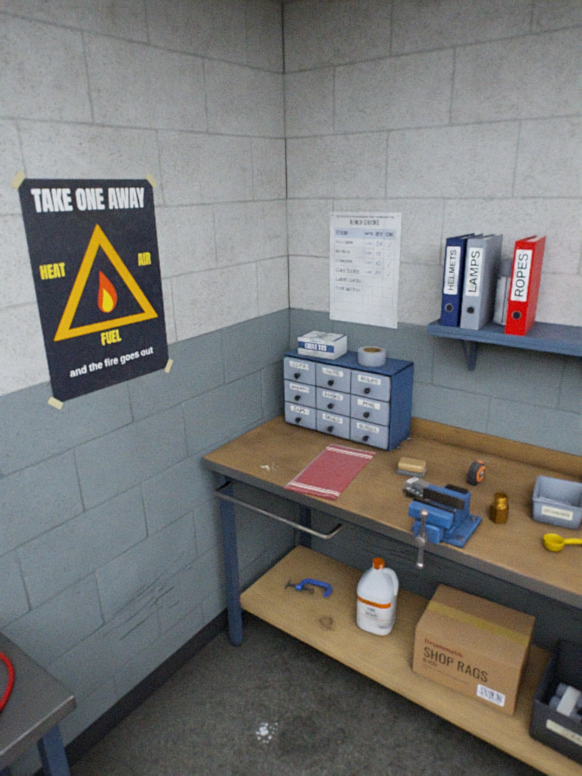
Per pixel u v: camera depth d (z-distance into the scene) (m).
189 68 1.737
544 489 1.716
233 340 2.143
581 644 2.042
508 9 1.605
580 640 2.038
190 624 2.259
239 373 2.210
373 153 1.970
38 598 1.657
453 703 1.853
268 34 1.986
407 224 1.971
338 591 2.371
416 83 1.815
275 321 2.335
